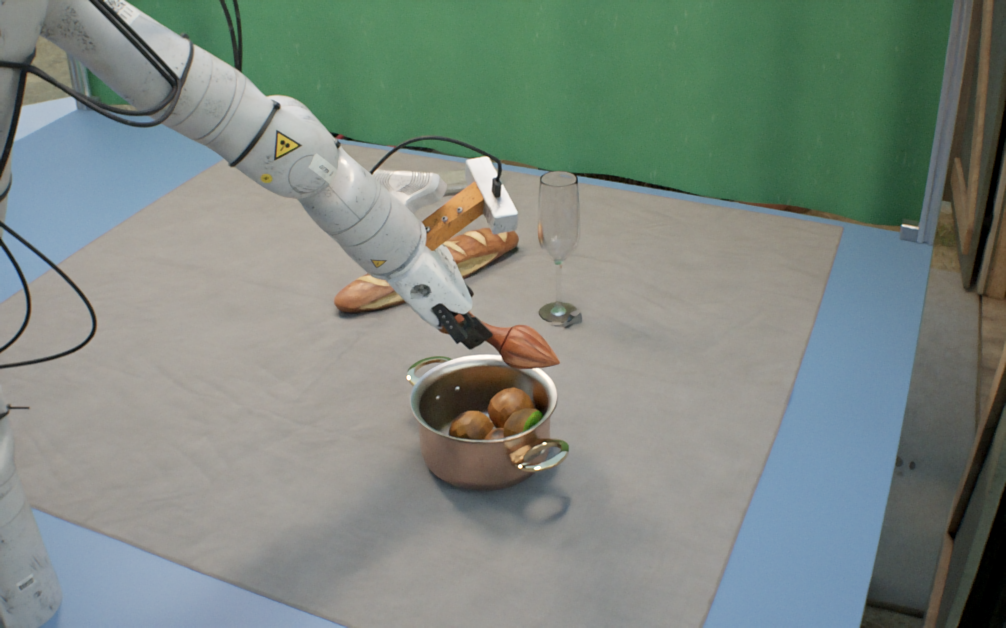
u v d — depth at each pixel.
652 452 1.286
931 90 1.646
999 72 2.768
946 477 2.373
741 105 1.788
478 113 2.014
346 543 1.163
